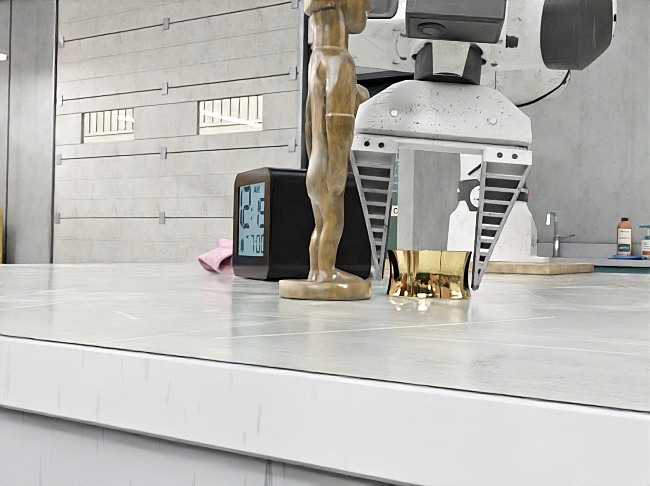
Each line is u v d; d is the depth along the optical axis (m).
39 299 0.455
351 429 0.204
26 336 0.275
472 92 0.599
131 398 0.245
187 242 6.352
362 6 0.521
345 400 0.205
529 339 0.298
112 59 6.822
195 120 6.327
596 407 0.172
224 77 6.179
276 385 0.216
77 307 0.404
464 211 1.349
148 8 6.611
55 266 1.103
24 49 7.531
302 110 5.784
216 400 0.227
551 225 4.904
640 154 4.639
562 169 4.874
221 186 6.179
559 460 0.175
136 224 6.646
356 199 0.790
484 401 0.185
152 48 6.578
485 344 0.279
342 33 0.517
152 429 0.240
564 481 0.175
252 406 0.221
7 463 0.292
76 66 7.056
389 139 0.595
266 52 5.970
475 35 0.544
